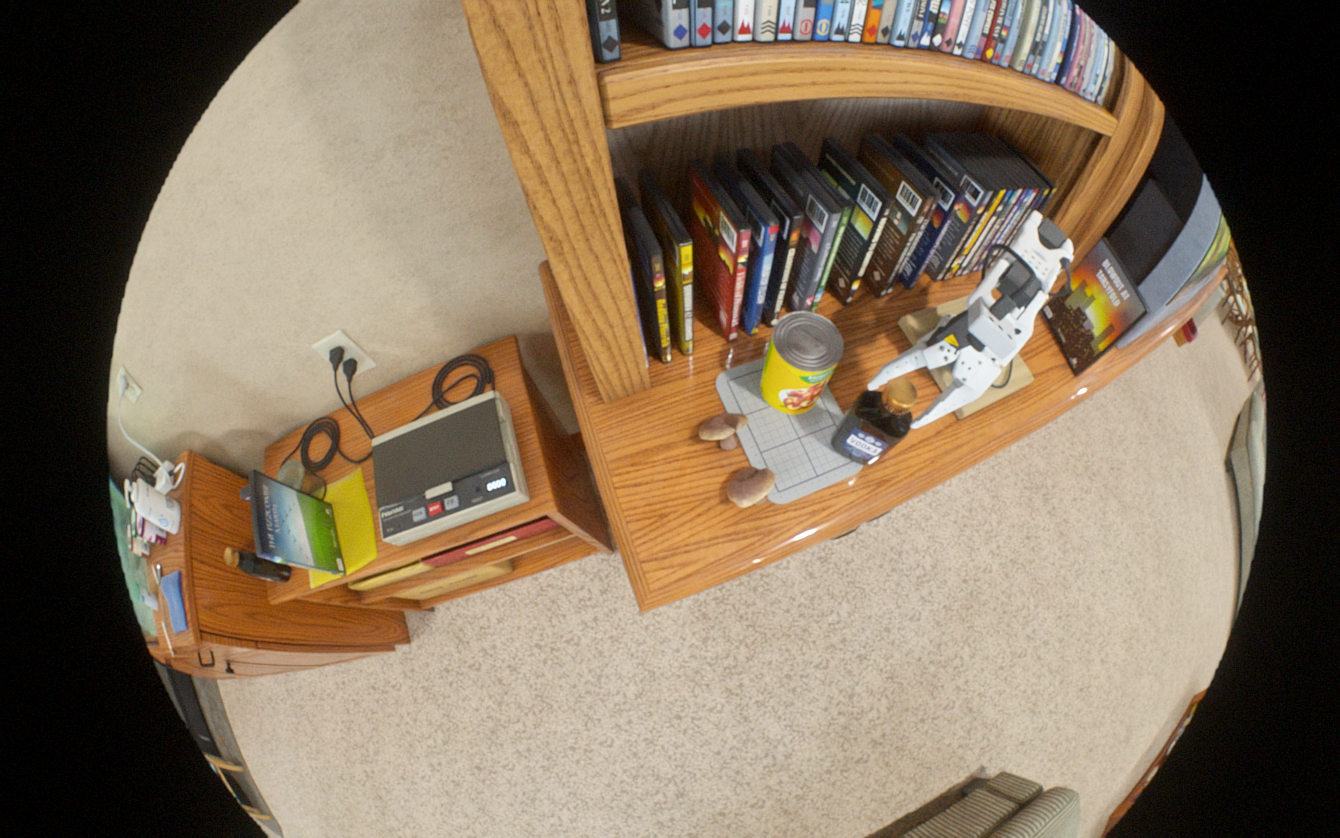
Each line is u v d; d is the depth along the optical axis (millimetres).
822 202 408
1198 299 657
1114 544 1105
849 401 528
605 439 514
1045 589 1076
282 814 687
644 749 969
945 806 844
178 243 251
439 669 1040
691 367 549
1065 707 912
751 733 981
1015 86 249
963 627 1057
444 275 583
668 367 550
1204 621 867
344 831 756
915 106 544
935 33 223
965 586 1102
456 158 433
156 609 326
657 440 512
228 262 351
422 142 393
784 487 485
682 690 1030
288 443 664
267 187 315
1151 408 1311
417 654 1053
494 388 682
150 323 282
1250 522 746
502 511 614
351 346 602
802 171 427
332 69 248
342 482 631
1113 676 916
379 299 561
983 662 1011
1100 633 991
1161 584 1013
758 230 414
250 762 771
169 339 344
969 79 243
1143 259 451
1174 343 1467
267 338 495
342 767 877
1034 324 578
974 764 888
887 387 376
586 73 189
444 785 900
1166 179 332
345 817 789
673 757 959
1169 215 342
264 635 547
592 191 265
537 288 689
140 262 171
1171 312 572
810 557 1158
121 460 337
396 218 464
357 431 670
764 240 412
